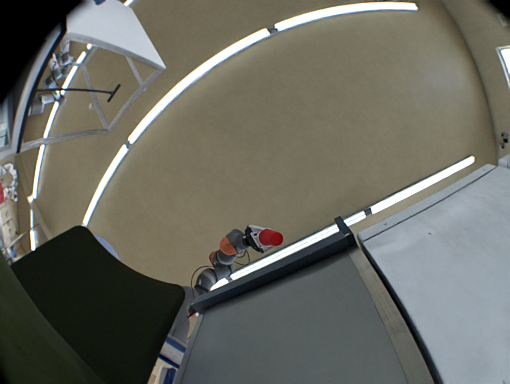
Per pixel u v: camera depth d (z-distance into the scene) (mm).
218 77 1408
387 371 188
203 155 1895
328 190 2162
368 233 459
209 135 1775
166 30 871
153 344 273
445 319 189
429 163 1897
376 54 1206
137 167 1872
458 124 1511
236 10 878
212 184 2091
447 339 166
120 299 330
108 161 1743
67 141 1328
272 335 355
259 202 2235
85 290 267
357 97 1552
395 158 1911
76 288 246
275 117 1708
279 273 502
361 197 2203
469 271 210
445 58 970
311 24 1045
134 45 398
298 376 252
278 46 1234
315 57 1310
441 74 1153
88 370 81
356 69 1358
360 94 1529
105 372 165
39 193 1620
